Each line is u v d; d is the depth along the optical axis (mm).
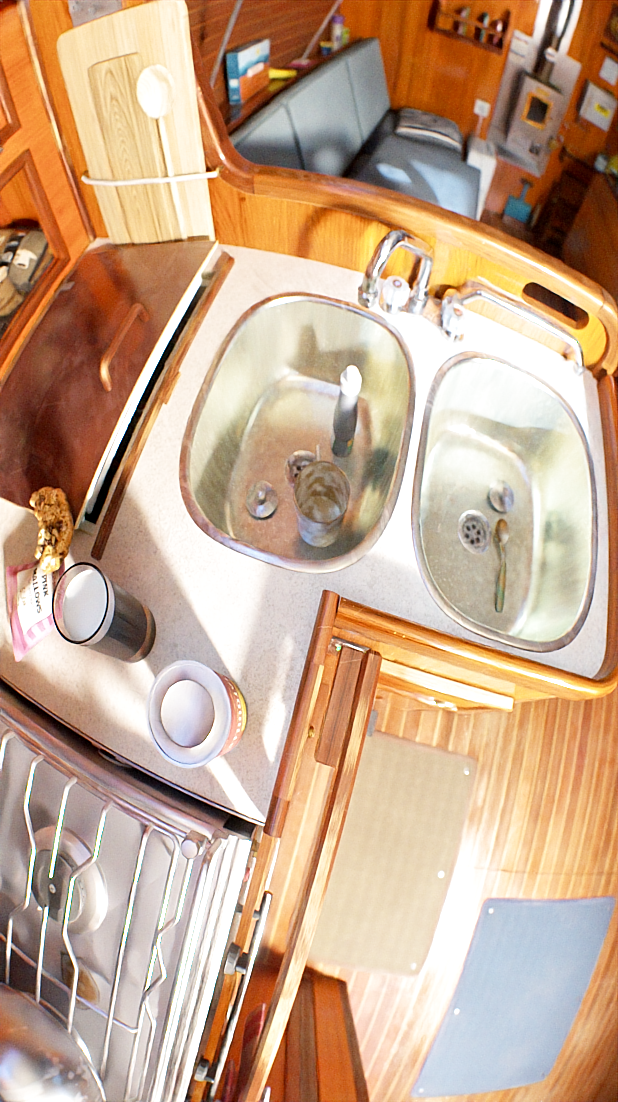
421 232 503
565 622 478
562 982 939
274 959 1018
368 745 1240
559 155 1603
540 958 988
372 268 443
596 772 1205
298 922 327
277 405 705
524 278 506
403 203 480
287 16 1063
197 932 313
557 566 568
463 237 484
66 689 411
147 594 449
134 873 302
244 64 939
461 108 1643
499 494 660
